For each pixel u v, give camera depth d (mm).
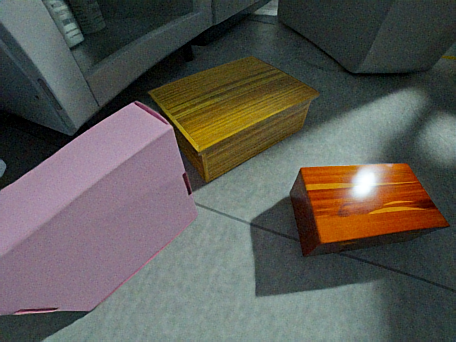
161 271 315
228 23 971
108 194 181
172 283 303
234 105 380
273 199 386
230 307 280
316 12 750
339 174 308
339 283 287
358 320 251
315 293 282
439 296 260
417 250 303
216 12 711
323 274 299
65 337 250
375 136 480
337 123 510
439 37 549
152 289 297
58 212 146
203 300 287
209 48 831
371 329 243
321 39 776
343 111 542
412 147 454
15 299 153
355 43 602
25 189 159
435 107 560
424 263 289
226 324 265
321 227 259
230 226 359
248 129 349
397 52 568
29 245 138
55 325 259
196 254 331
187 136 335
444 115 533
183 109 380
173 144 213
